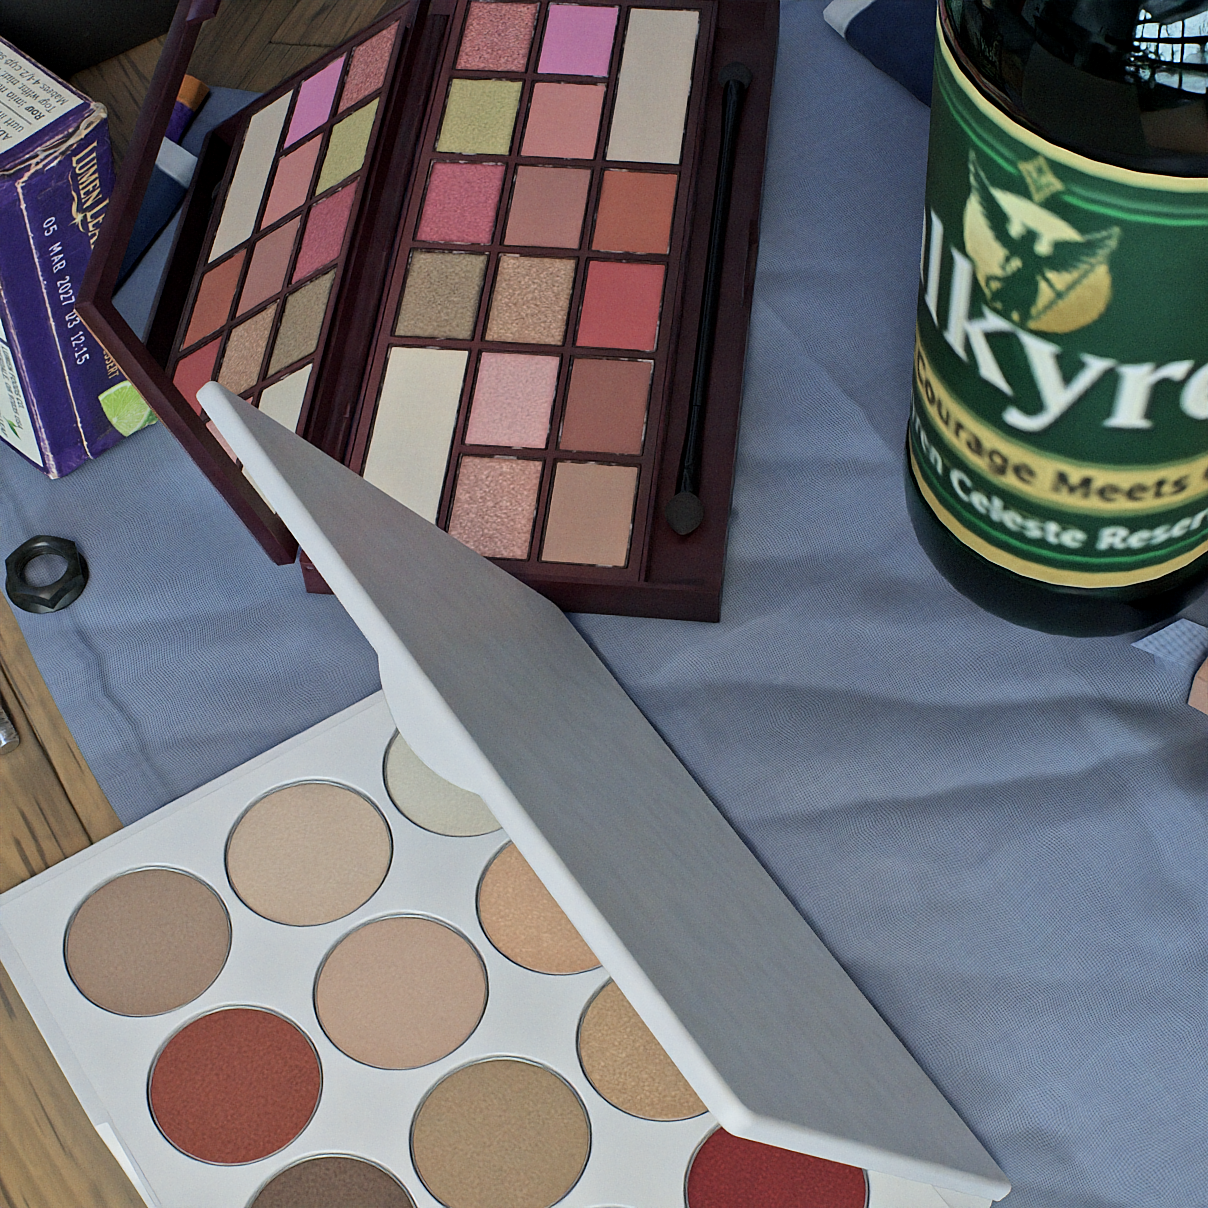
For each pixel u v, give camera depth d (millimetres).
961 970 369
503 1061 354
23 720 402
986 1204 337
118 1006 361
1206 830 379
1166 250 324
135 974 364
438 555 350
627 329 435
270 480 305
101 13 488
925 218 363
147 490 429
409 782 382
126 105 490
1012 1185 348
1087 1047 360
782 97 482
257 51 417
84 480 430
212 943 367
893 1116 310
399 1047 356
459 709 288
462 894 370
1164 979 367
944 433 381
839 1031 324
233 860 375
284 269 417
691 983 277
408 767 384
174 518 425
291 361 416
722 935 311
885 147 473
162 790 392
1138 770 387
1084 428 357
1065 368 348
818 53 490
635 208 453
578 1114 349
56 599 412
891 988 368
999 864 379
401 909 368
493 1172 344
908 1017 365
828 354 441
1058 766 389
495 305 440
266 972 363
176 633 410
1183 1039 360
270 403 407
